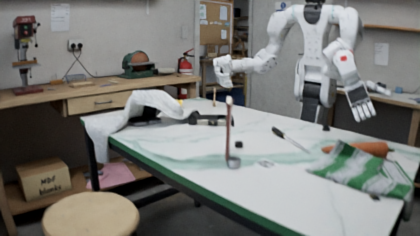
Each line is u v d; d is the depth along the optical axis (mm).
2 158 1821
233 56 5955
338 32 2745
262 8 3181
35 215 1744
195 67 2879
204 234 1706
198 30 2810
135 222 815
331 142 1063
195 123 1262
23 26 1433
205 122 1260
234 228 1767
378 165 805
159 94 1242
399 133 2412
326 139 1098
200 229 1756
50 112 2035
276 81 3211
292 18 1577
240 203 661
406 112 2332
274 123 1314
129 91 1861
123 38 2327
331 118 2888
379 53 2452
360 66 2632
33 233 1550
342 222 563
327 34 1514
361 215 580
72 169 2156
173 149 992
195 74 2896
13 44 1740
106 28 2207
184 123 1299
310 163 877
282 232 576
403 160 865
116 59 2326
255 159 915
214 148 1007
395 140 2451
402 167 811
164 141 1068
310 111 1623
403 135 2381
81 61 2128
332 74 1241
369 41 2509
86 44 2125
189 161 896
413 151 940
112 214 839
